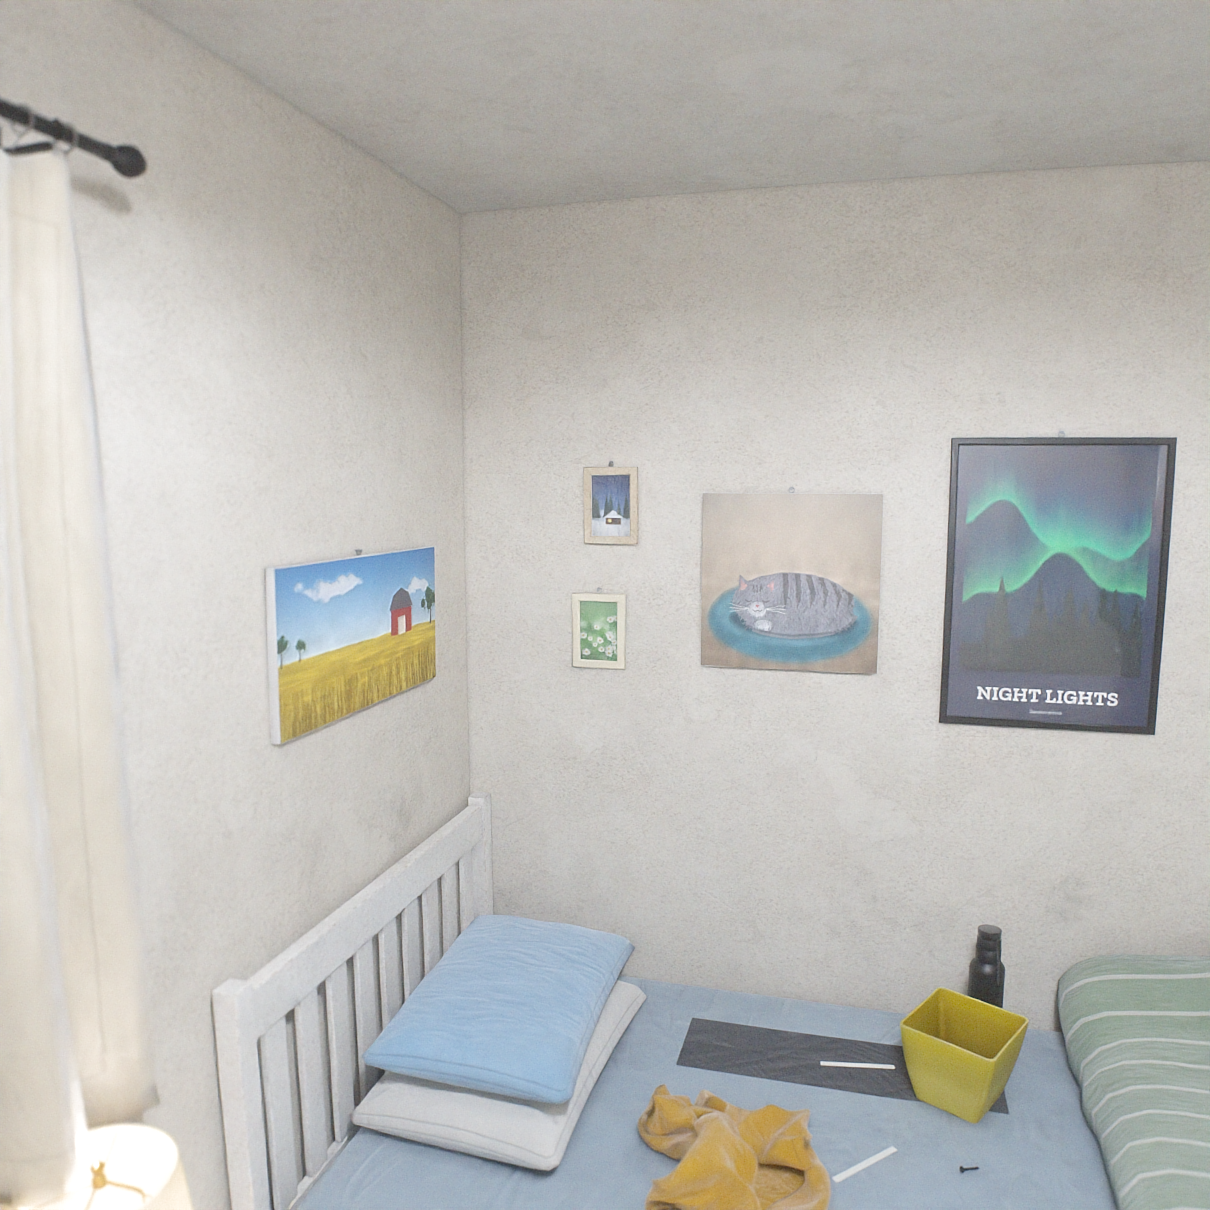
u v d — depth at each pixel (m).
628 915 2.339
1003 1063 1.714
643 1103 1.810
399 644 1.979
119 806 1.122
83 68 1.141
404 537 2.027
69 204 0.994
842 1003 2.217
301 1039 1.616
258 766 1.557
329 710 1.727
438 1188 1.577
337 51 1.375
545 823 2.369
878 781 2.130
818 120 1.650
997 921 2.095
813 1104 1.802
